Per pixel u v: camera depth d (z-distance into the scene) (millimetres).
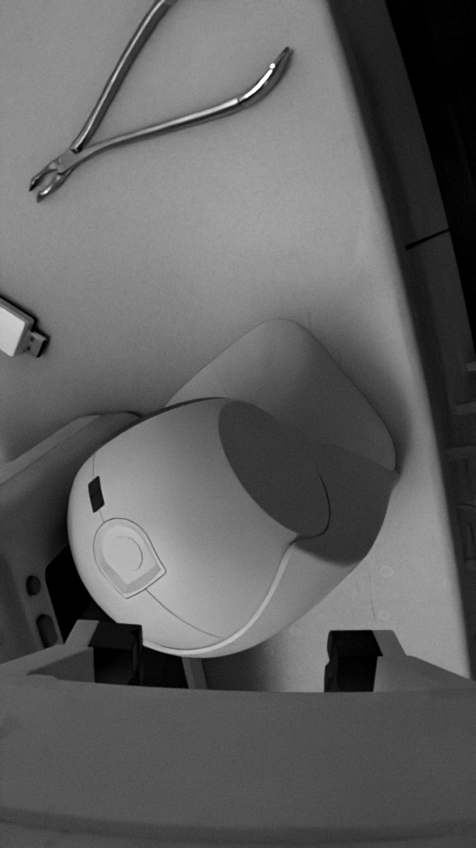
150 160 348
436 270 737
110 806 79
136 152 349
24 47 350
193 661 412
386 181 336
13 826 76
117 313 379
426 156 920
